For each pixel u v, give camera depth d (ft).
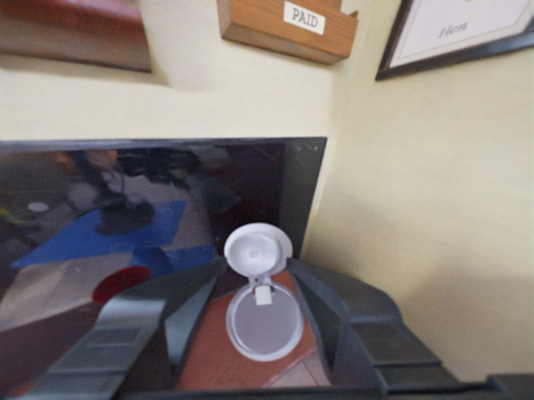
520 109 0.900
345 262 2.405
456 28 0.962
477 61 0.965
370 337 0.164
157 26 0.840
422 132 1.263
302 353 1.019
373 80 1.422
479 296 1.284
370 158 1.647
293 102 1.406
